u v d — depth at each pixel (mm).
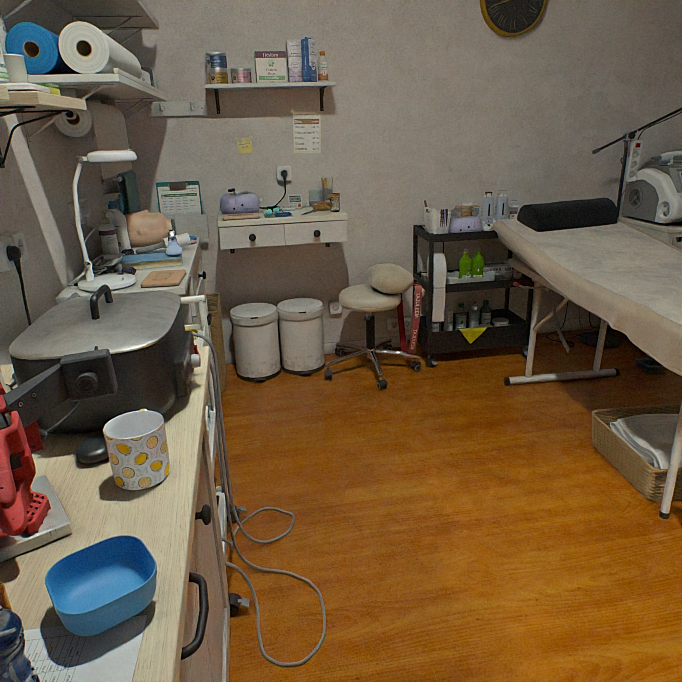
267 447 2503
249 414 2797
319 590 1724
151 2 2731
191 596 881
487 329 3267
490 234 3074
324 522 2019
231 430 2654
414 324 3079
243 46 2865
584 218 2804
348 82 3010
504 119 3223
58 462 867
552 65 3170
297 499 2148
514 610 1631
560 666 1460
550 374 3024
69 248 1976
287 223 2819
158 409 943
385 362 3353
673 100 3364
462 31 3025
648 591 1681
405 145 3174
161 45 2799
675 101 3368
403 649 1522
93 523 729
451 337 3243
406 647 1527
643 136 3406
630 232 2731
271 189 3125
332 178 3120
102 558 633
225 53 2777
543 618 1602
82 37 1544
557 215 2769
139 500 771
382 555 1856
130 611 565
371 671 1464
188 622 829
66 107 1331
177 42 2807
